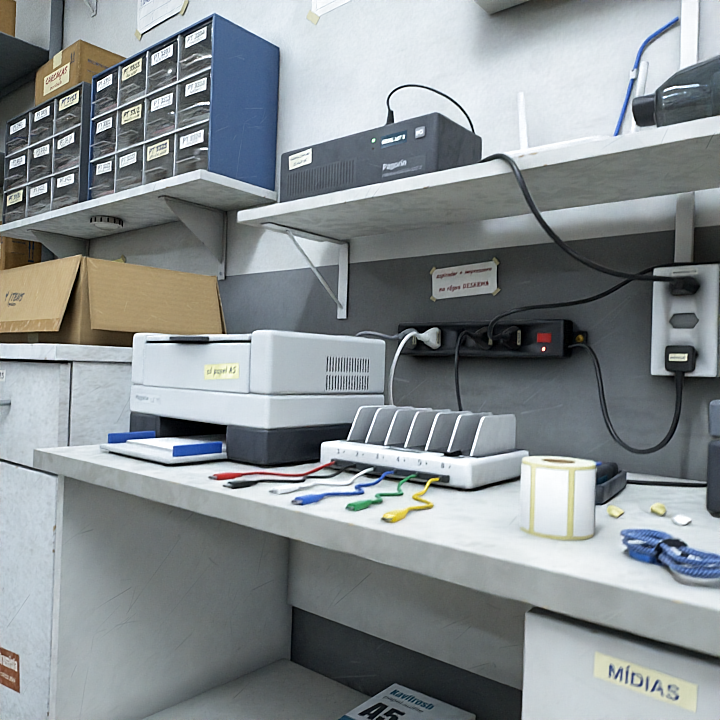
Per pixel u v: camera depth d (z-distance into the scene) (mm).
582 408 925
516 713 975
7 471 1109
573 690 428
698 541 516
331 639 1216
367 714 963
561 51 961
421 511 593
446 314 1075
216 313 1268
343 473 791
